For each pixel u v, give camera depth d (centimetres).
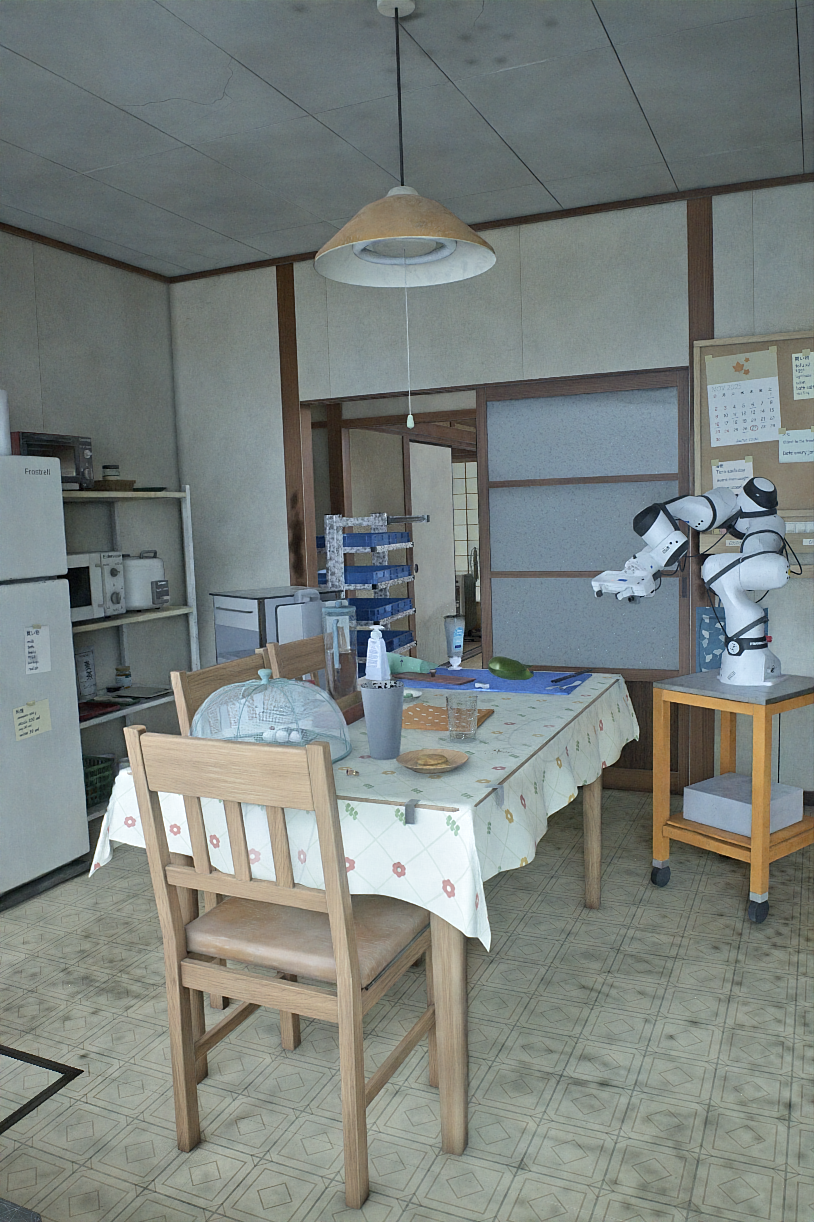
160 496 379.2
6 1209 50.4
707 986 223.7
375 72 244.5
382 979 161.6
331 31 222.0
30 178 308.4
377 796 159.7
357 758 185.3
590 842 269.0
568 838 331.2
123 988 232.7
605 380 370.0
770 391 342.3
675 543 269.6
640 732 382.3
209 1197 157.6
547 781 192.4
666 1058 194.6
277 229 378.7
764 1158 161.8
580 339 370.3
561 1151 166.8
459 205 356.8
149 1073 195.4
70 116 262.3
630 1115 176.2
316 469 563.8
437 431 686.9
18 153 286.6
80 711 358.3
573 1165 162.9
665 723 278.1
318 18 215.6
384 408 540.5
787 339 337.7
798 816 274.6
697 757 371.0
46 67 232.3
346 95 257.8
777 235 335.7
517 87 256.1
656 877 282.6
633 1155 164.7
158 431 443.7
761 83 255.4
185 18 212.7
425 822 154.4
